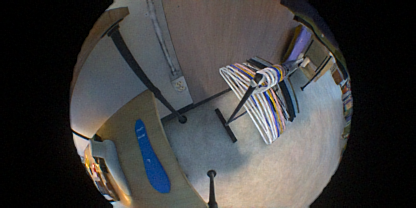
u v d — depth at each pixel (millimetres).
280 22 279
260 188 492
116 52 144
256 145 664
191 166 606
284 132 691
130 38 147
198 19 204
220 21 237
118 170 154
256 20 261
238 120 752
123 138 238
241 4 177
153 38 202
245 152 647
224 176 572
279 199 368
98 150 105
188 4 141
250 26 291
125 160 203
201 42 294
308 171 430
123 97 300
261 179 533
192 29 230
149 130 260
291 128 700
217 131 719
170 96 507
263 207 363
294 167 521
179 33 223
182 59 324
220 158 635
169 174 207
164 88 429
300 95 857
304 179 393
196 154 647
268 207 345
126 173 178
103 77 157
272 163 585
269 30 336
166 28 197
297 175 463
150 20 142
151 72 310
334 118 645
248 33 329
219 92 736
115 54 146
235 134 707
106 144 166
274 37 402
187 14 173
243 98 298
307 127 683
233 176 569
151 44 216
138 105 295
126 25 101
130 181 165
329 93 937
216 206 183
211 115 770
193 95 588
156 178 193
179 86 405
